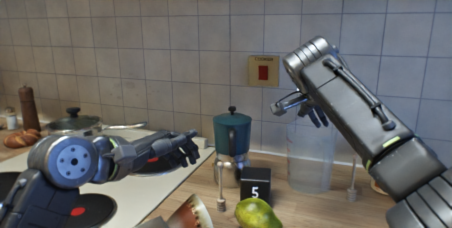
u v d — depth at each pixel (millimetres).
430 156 308
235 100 973
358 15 795
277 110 525
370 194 749
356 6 791
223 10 915
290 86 902
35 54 1224
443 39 744
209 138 1041
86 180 406
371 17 785
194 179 826
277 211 686
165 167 871
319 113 679
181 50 996
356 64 825
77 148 398
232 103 980
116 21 1054
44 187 377
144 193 758
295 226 636
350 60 828
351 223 644
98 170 425
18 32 1226
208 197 742
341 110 395
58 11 1131
